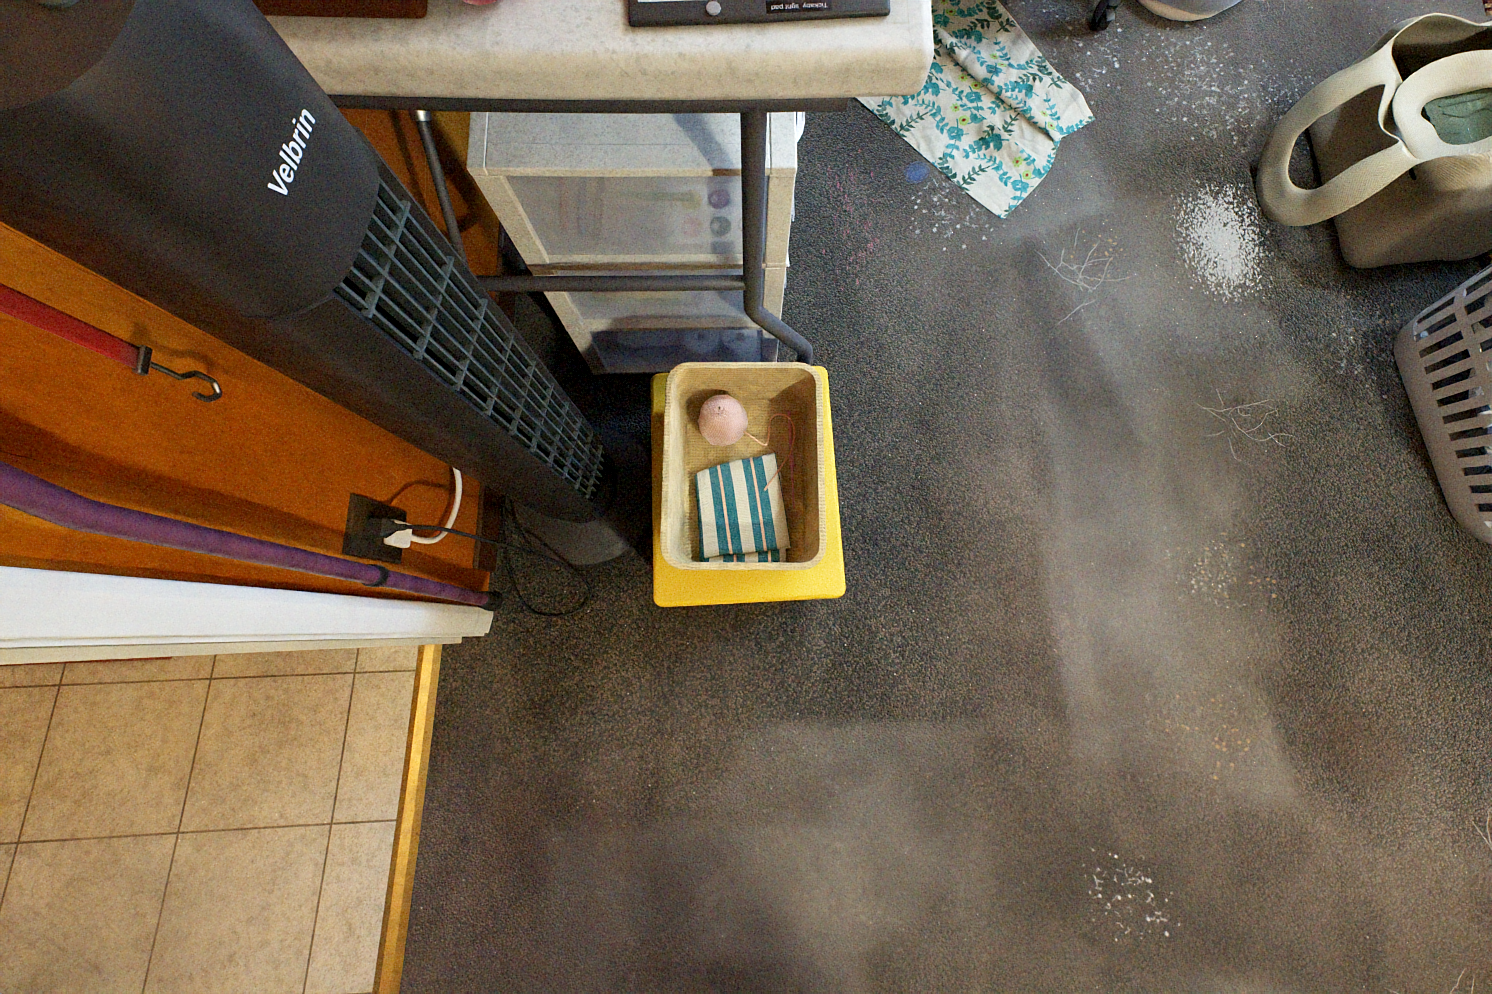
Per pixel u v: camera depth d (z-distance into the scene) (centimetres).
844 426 119.7
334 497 72.2
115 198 27.9
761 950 100.1
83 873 103.0
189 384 54.7
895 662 109.8
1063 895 102.0
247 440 60.4
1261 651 110.5
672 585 88.5
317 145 34.0
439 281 47.4
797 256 128.0
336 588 72.4
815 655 110.0
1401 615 112.0
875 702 108.3
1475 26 112.6
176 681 109.3
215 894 102.2
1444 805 105.4
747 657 109.9
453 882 102.3
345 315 38.8
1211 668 109.8
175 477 53.3
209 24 28.0
